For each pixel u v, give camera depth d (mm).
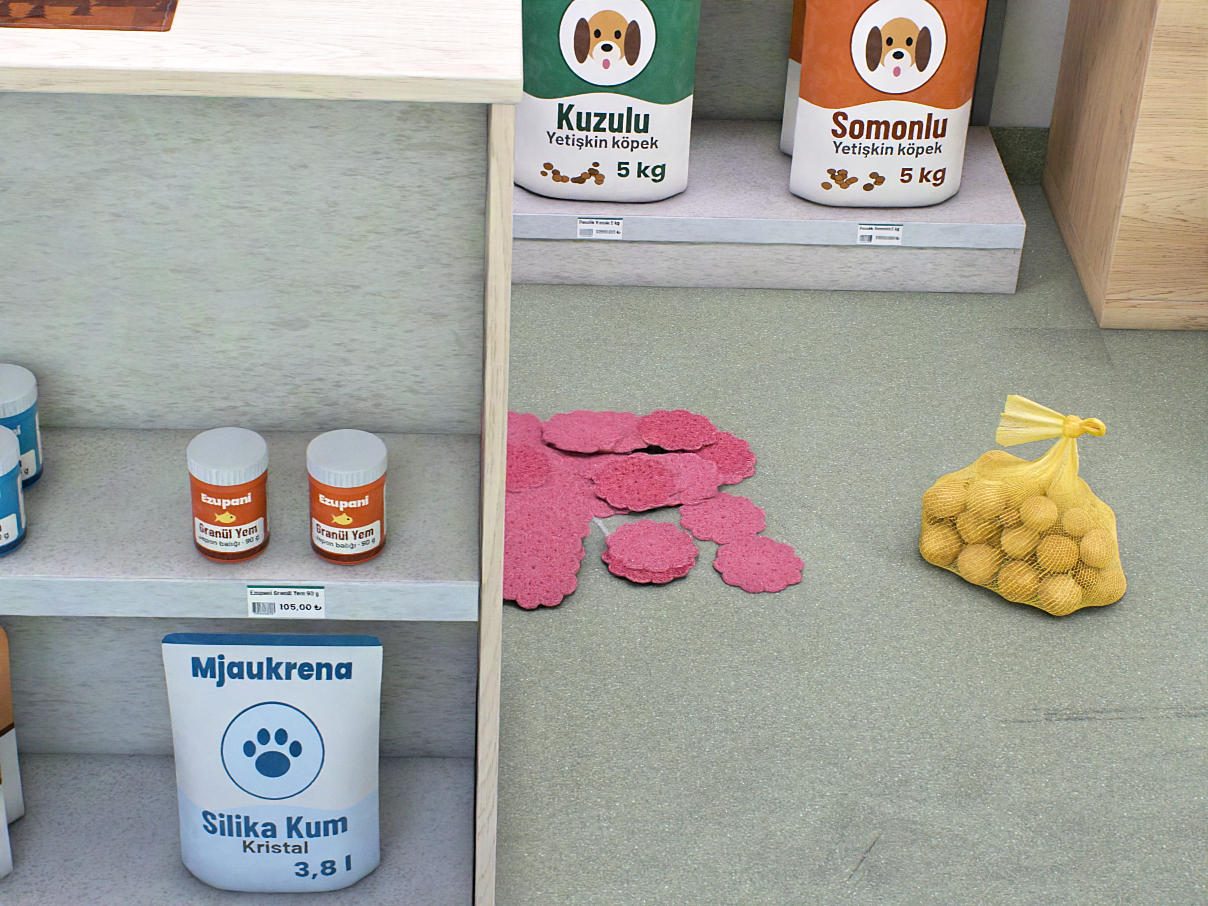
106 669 2409
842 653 2856
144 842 2361
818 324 3505
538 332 3452
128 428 2253
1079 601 2917
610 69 3409
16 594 2059
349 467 2034
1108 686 2825
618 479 3111
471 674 2429
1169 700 2808
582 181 3508
